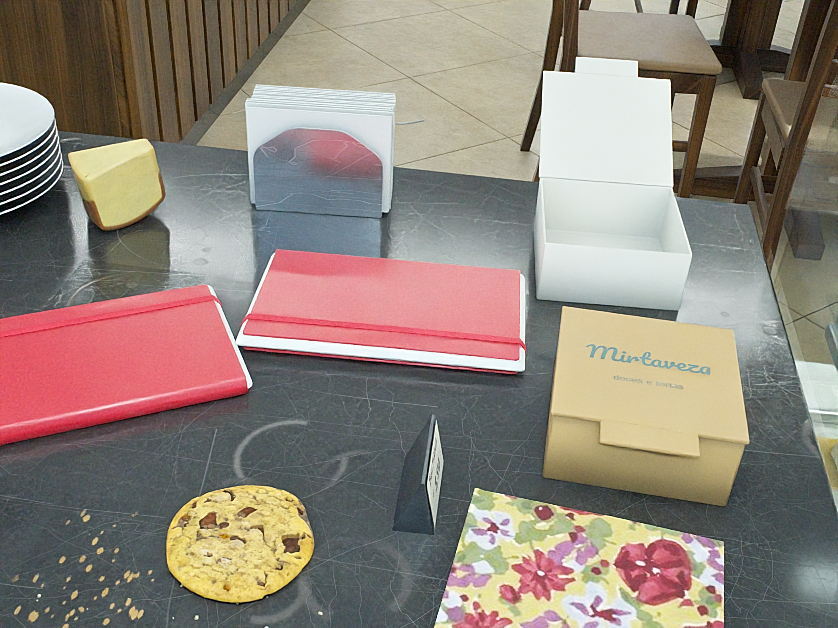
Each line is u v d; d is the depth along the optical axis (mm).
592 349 673
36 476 632
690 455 591
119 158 864
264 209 934
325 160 901
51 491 621
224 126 3234
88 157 868
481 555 569
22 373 691
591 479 645
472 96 3544
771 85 2494
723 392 641
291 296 786
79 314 752
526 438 684
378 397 713
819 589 585
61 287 811
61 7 2413
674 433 605
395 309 778
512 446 676
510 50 3963
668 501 640
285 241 889
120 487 627
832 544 615
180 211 925
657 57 2626
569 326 695
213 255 863
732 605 572
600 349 674
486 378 737
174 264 848
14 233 878
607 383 644
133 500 618
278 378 726
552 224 921
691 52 2672
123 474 637
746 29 3758
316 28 4072
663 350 677
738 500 643
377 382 727
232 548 577
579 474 645
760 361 771
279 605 557
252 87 3518
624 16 2906
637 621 536
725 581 587
